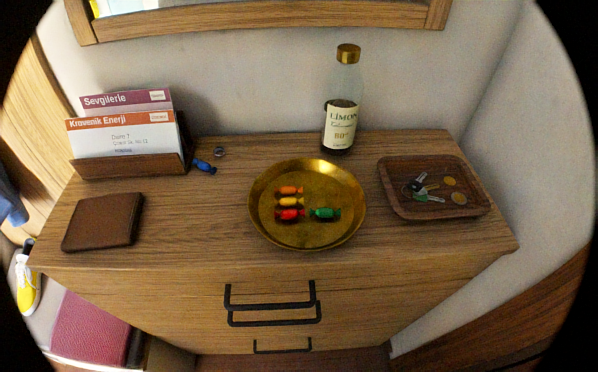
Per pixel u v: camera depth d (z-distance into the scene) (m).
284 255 0.350
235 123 0.514
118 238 0.346
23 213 0.539
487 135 0.484
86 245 0.340
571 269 0.291
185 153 0.457
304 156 0.477
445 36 0.399
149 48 0.393
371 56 0.425
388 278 0.410
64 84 0.420
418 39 0.404
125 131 0.412
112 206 0.381
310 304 0.372
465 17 0.375
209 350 0.885
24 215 0.541
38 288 0.703
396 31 0.394
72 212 0.395
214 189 0.426
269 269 0.345
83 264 0.336
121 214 0.372
